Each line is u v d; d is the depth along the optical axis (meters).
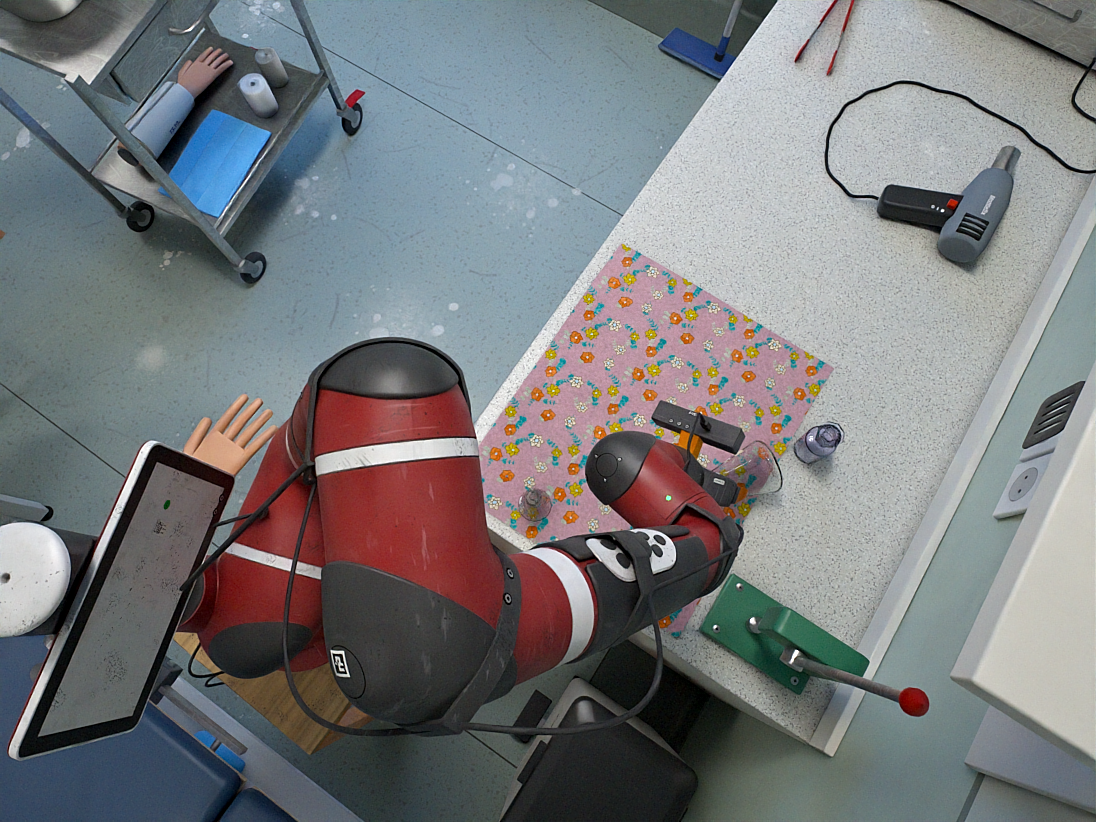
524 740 1.749
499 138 2.319
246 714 1.816
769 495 1.119
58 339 2.123
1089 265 1.120
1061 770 0.553
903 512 1.110
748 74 1.355
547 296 2.153
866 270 1.232
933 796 0.711
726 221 1.262
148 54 1.470
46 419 2.050
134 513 0.582
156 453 0.591
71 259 2.201
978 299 1.215
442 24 2.457
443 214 2.238
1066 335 1.050
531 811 1.232
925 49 1.370
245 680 1.050
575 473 1.127
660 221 1.263
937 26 1.387
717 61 2.362
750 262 1.238
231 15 2.476
